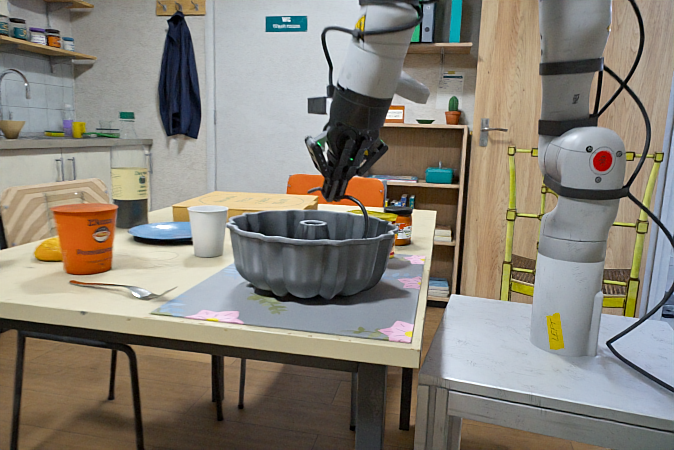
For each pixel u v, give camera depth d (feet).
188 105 10.521
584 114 2.471
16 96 9.761
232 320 2.088
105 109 11.223
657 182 8.517
